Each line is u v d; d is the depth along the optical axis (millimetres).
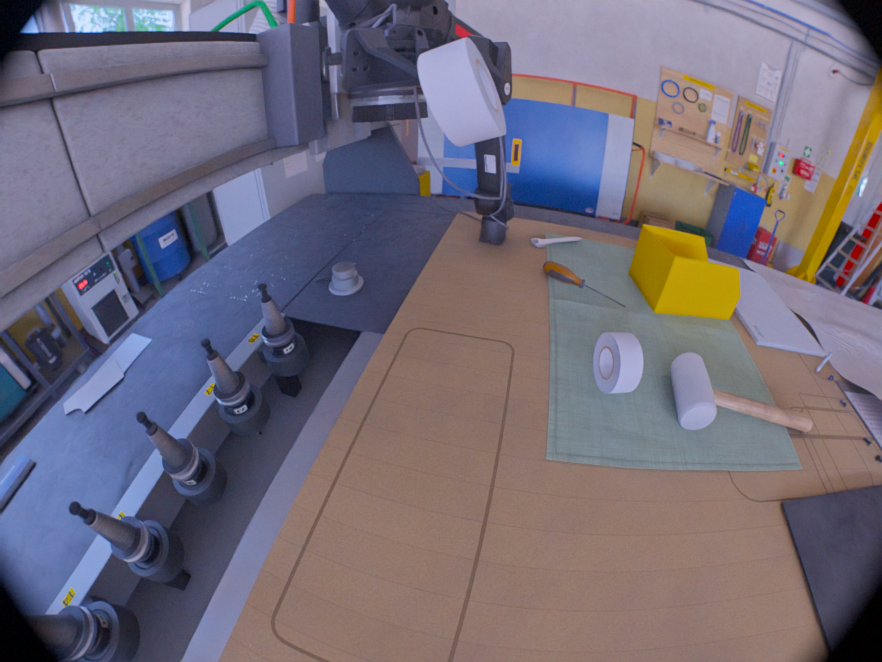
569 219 969
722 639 140
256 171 1333
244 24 852
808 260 2164
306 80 474
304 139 533
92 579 150
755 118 1968
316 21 482
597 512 284
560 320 538
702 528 242
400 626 201
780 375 407
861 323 533
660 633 166
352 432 370
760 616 142
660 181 2883
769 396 372
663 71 2121
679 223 2915
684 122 2369
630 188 3057
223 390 341
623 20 1933
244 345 468
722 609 164
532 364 460
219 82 355
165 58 244
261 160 523
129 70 196
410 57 235
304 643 176
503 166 556
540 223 887
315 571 236
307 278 671
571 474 323
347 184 1176
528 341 498
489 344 493
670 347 481
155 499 261
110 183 244
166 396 400
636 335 507
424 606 218
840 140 1567
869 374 365
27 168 136
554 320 537
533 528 278
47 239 178
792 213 2352
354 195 1140
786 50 1373
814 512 200
